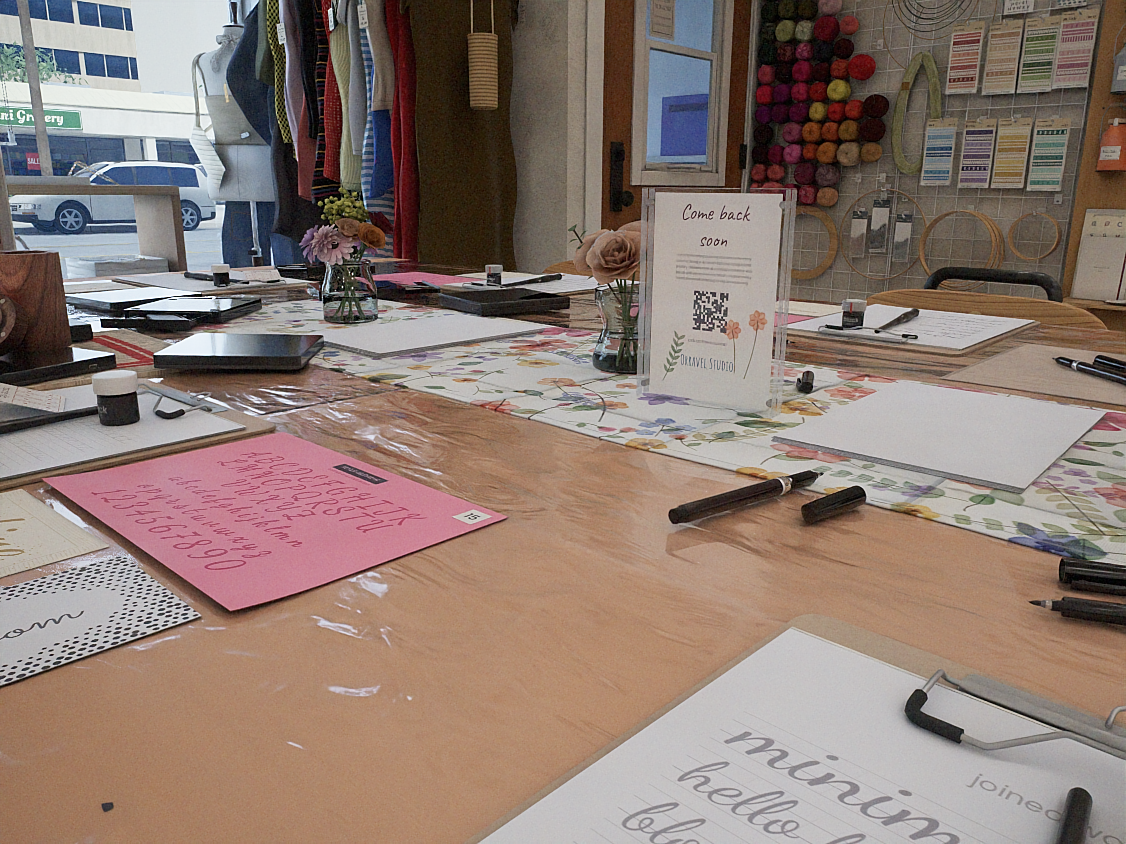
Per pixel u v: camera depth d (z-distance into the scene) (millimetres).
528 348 979
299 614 371
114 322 1065
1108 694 318
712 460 580
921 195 3268
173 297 1249
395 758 278
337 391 772
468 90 2737
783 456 592
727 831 240
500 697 312
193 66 3494
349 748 283
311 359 903
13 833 245
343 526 464
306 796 261
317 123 2964
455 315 1180
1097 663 338
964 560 432
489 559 428
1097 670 333
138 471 549
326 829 247
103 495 502
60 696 310
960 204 3199
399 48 2592
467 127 2768
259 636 353
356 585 398
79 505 482
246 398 744
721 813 247
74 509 488
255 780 268
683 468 569
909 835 239
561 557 431
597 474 556
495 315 1235
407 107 2653
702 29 5108
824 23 3316
